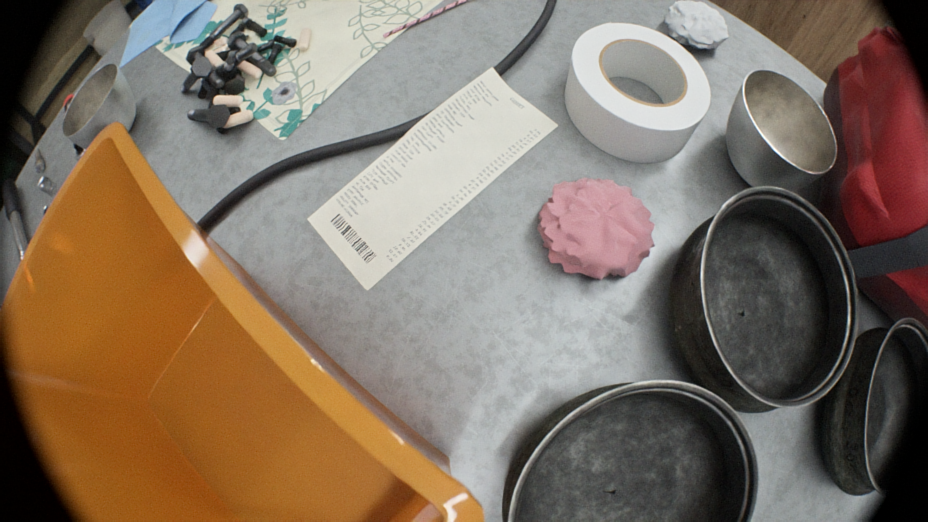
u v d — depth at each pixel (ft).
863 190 0.693
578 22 1.274
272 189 1.101
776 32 2.585
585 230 0.885
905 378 0.755
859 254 0.766
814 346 0.834
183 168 1.151
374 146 1.128
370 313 0.978
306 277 1.012
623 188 0.956
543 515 0.804
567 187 0.954
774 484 0.773
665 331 0.934
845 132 0.866
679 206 1.038
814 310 0.872
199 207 1.098
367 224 1.050
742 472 0.637
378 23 1.301
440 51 1.240
